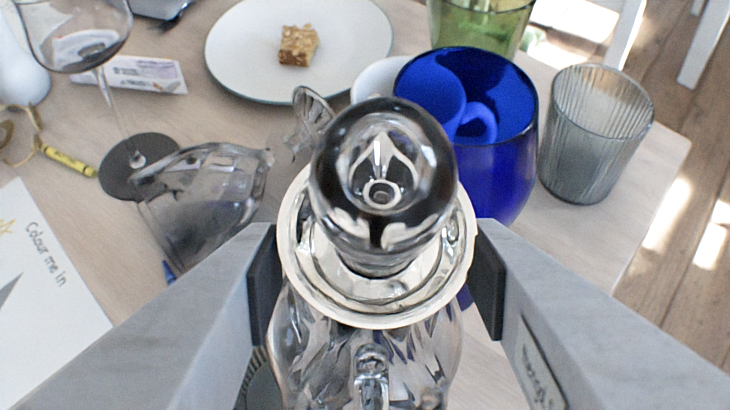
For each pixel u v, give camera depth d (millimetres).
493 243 116
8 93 553
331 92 549
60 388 62
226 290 94
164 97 576
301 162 520
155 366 69
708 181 1446
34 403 58
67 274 454
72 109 572
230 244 118
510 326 100
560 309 83
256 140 537
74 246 471
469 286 130
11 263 460
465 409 387
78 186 510
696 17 1896
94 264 460
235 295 95
